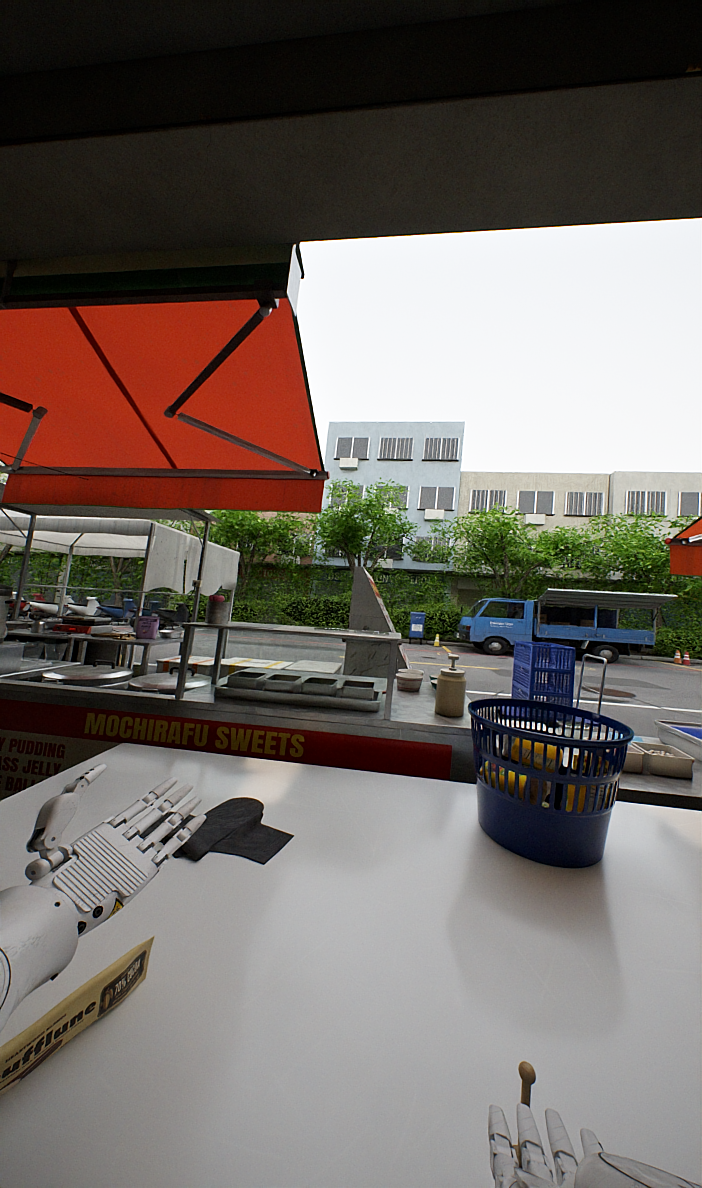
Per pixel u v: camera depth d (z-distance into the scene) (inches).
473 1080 13.93
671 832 31.59
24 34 43.18
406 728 45.04
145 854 14.00
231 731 47.45
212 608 51.92
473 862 26.21
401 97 39.82
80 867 12.14
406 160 44.55
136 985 16.46
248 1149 11.83
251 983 16.98
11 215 54.05
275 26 41.43
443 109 39.84
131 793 32.54
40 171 48.12
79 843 12.80
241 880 23.20
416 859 26.16
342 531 504.44
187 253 60.40
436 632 489.76
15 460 100.00
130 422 88.97
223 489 100.30
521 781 28.59
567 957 19.26
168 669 122.14
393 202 49.23
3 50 44.57
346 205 49.95
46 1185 10.87
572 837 26.09
